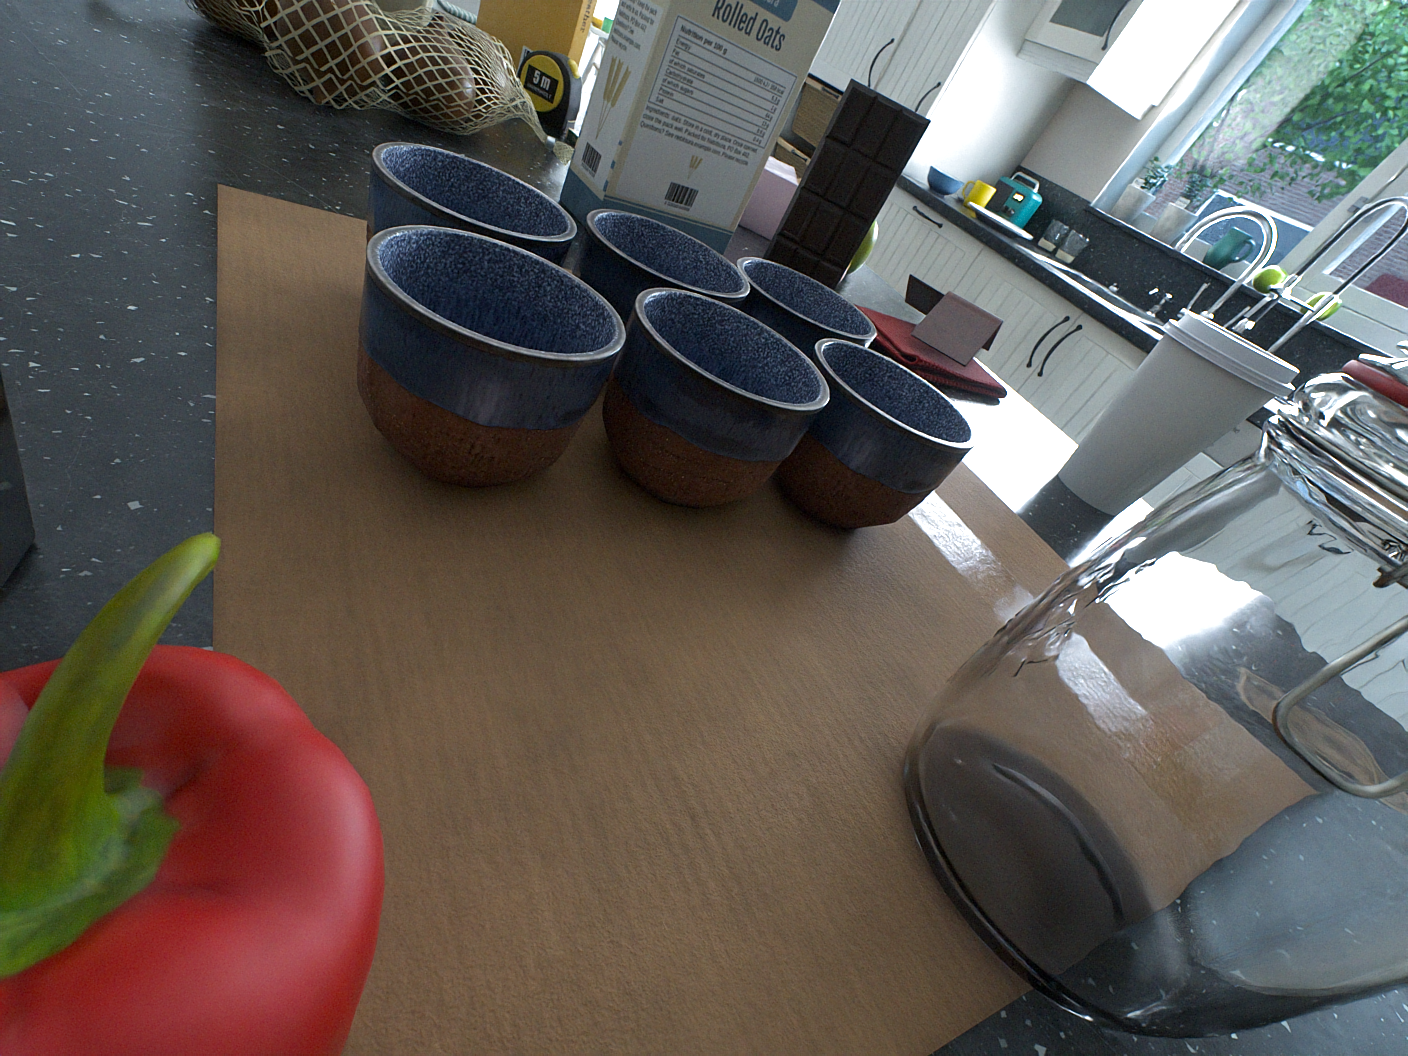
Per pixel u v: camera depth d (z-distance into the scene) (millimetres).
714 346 321
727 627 258
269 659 177
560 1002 146
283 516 213
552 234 326
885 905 196
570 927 158
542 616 225
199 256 307
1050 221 2686
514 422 221
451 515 243
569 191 573
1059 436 674
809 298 423
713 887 179
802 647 267
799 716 238
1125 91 2337
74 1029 68
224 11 534
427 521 236
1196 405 488
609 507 284
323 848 91
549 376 213
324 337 292
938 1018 177
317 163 437
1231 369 466
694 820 192
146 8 520
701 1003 157
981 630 331
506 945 150
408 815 162
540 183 602
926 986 182
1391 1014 254
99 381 229
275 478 223
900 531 373
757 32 497
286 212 362
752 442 263
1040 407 2093
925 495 327
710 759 210
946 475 317
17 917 78
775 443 268
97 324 249
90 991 71
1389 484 130
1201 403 486
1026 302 2145
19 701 97
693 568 276
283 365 267
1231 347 467
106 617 86
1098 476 543
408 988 137
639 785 193
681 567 274
